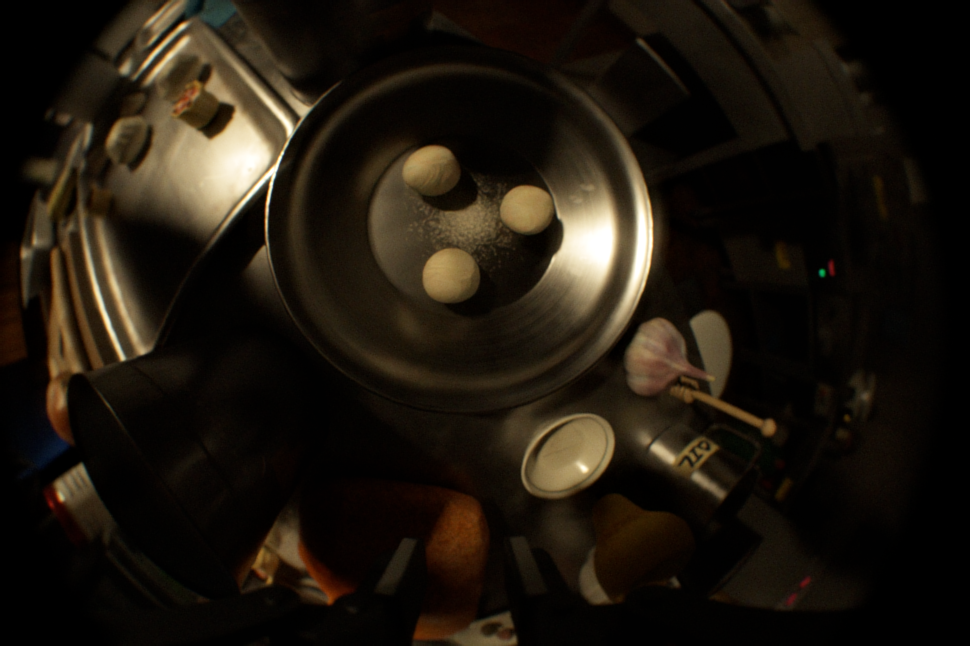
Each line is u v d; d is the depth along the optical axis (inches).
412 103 4.79
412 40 3.76
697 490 5.63
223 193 4.99
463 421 7.07
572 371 5.32
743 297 49.35
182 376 2.56
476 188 6.03
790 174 21.80
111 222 3.70
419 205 5.92
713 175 31.56
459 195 6.01
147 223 4.39
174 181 4.41
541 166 6.04
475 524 6.33
